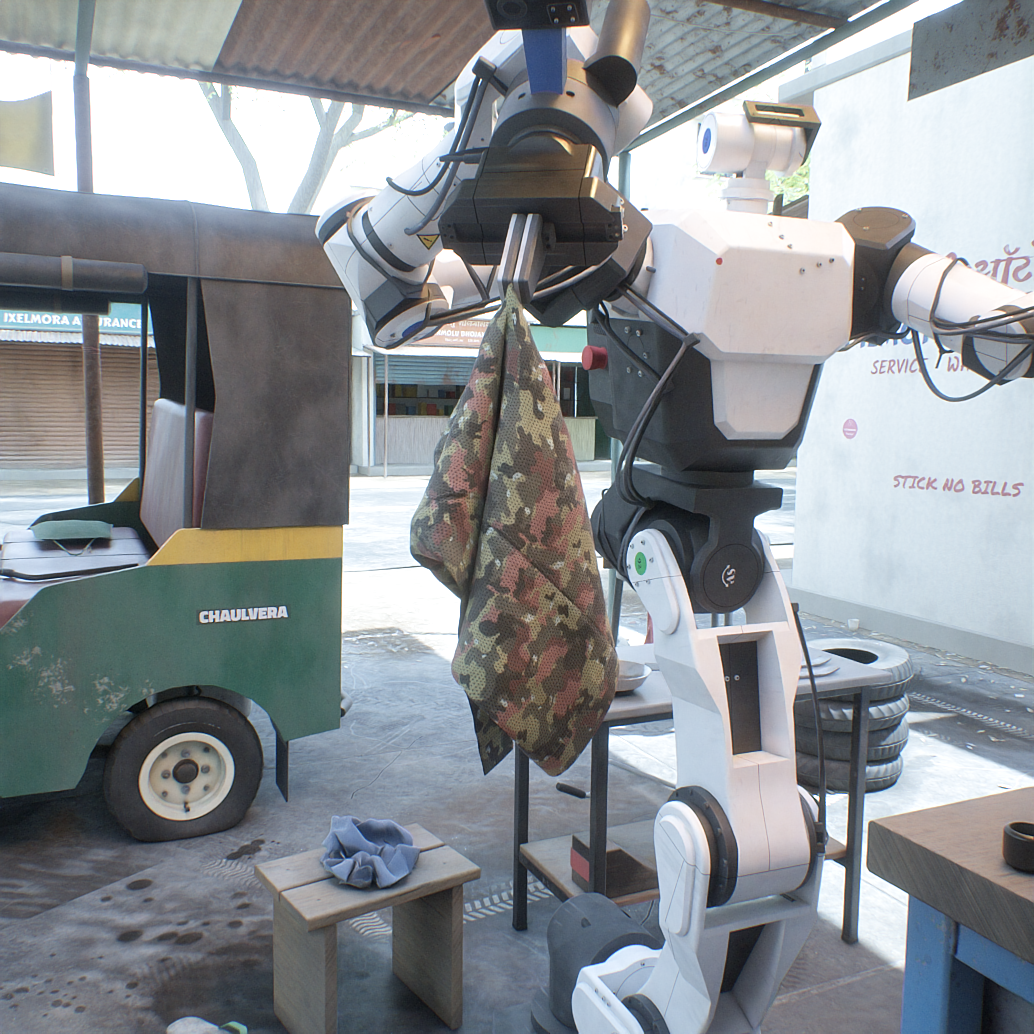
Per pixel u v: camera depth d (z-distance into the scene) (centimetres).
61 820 277.6
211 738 266.9
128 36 363.4
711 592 124.5
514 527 61.7
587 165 67.5
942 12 310.2
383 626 524.2
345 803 291.4
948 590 486.6
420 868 185.4
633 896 196.7
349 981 201.9
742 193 117.0
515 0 64.7
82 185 379.1
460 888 184.6
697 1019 126.0
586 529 64.6
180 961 208.5
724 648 125.6
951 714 385.8
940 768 327.2
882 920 229.2
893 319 133.0
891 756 307.9
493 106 80.3
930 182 488.2
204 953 211.6
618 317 122.9
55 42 368.7
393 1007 193.5
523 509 61.9
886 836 72.0
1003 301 112.4
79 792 297.4
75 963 207.4
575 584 63.6
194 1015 190.2
